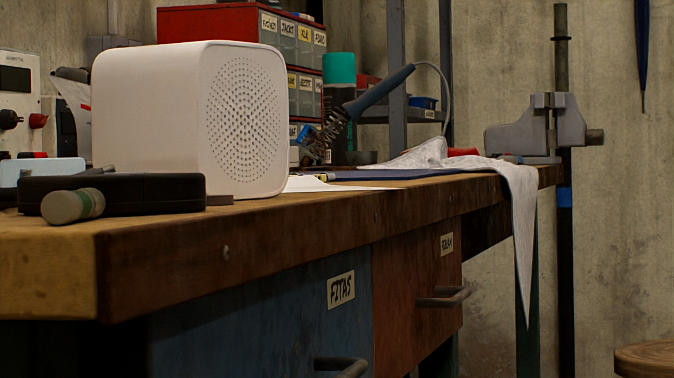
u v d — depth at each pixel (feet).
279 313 2.467
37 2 5.914
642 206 11.561
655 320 11.565
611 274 11.650
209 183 2.347
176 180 1.907
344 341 2.951
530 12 11.753
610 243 11.643
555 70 10.908
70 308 1.507
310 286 2.681
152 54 2.381
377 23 12.112
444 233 4.269
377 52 12.122
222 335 2.154
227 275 1.885
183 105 2.330
